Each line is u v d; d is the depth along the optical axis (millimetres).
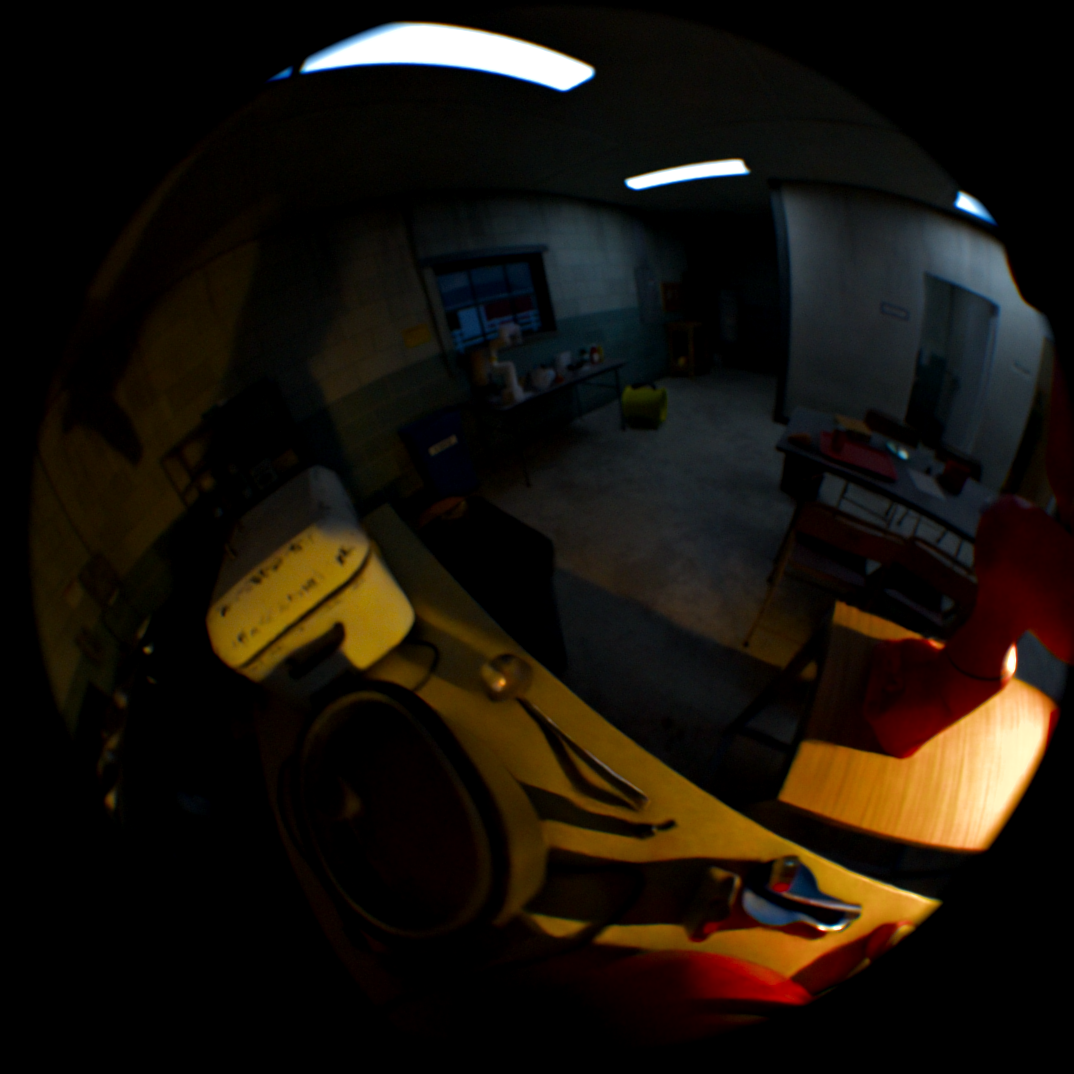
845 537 804
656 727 1115
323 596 397
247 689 1412
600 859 253
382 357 1976
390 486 2473
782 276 1890
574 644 1506
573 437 3286
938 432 1899
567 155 1257
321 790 162
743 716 827
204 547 1392
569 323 3014
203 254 535
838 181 744
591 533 2099
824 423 1324
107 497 590
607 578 1788
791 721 949
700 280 4214
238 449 1219
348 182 845
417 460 2387
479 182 1515
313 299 1388
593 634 1530
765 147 731
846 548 841
